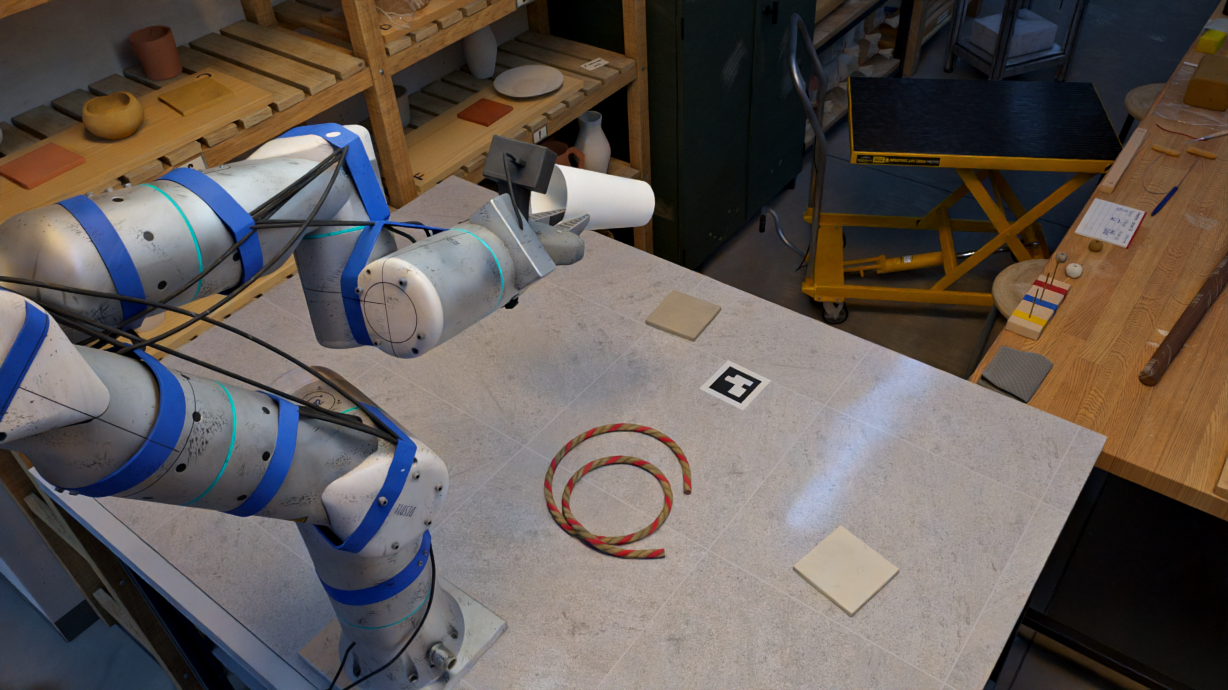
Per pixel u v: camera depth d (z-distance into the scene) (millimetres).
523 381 1585
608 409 1525
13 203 1471
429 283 856
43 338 601
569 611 1248
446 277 877
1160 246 1924
